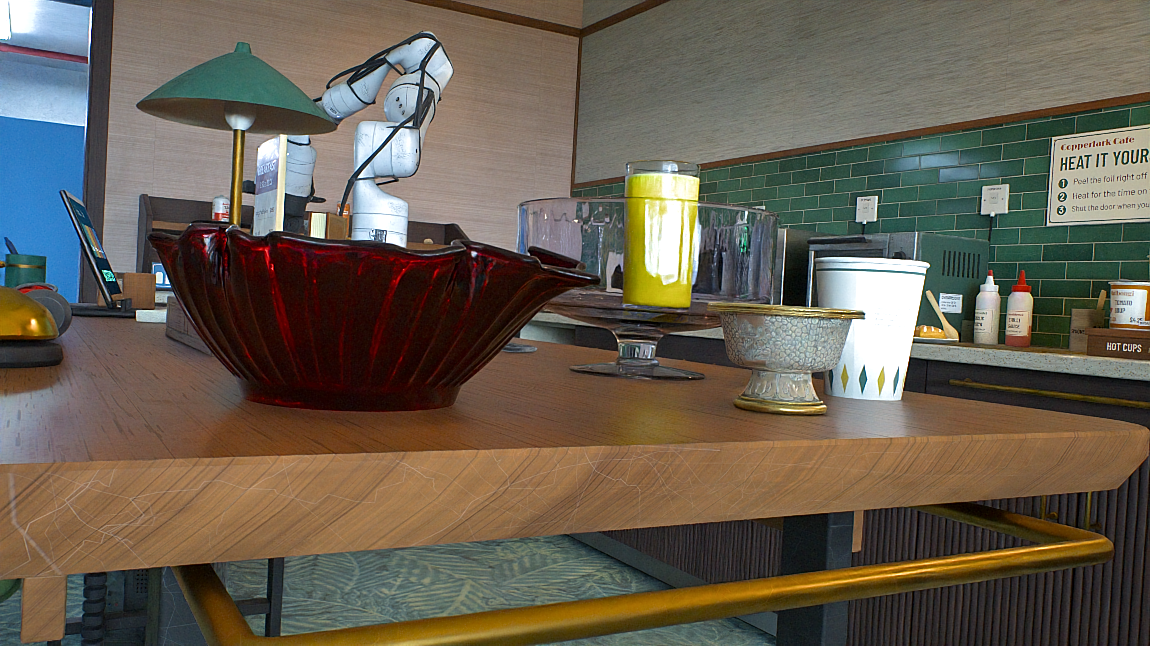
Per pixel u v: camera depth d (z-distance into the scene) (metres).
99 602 1.896
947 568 0.454
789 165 3.628
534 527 0.424
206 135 4.186
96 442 0.364
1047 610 2.024
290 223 2.144
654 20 4.483
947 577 0.453
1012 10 2.833
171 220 4.112
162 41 4.083
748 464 0.466
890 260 0.734
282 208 0.999
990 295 2.543
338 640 0.312
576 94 5.070
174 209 4.116
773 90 3.739
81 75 7.295
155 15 4.065
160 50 4.081
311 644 0.308
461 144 4.774
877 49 3.283
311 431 0.423
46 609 0.489
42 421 0.408
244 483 0.350
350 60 4.483
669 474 0.443
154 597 0.480
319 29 4.406
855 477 0.504
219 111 1.375
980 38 2.925
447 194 4.750
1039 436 0.578
